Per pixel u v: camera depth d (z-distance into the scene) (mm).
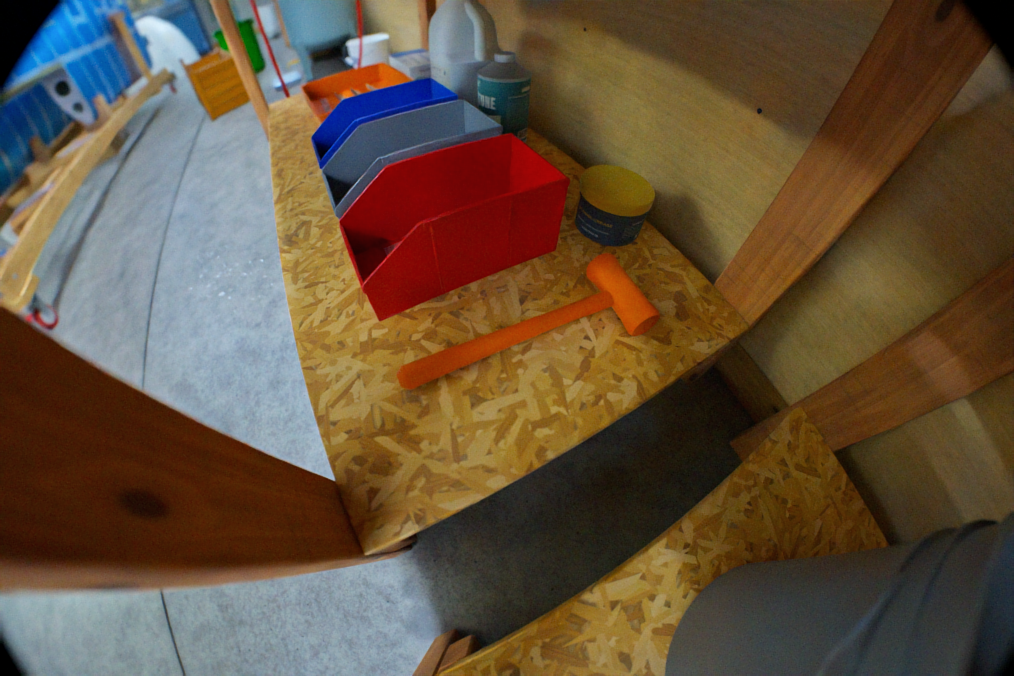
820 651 119
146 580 83
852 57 204
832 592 148
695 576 306
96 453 76
